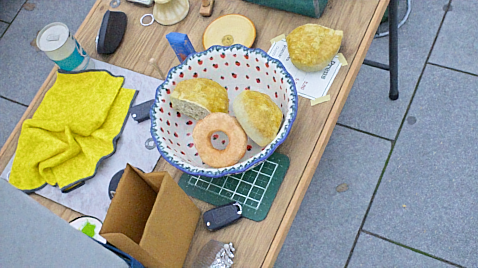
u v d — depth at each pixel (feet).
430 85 6.323
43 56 7.685
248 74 3.809
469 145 5.939
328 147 6.259
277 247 3.395
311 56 3.731
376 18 3.925
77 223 3.165
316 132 3.651
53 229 1.115
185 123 3.830
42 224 1.082
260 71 3.731
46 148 3.911
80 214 3.751
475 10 6.610
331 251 5.768
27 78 7.577
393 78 5.976
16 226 1.021
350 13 3.987
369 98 6.409
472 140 5.955
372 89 6.449
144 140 3.875
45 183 3.880
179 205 3.274
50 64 7.598
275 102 3.754
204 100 3.607
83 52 4.084
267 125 3.434
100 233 2.988
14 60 7.764
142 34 4.295
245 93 3.524
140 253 3.267
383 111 6.306
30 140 3.947
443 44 6.508
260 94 3.555
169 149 3.496
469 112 6.094
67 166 3.872
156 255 3.104
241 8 4.205
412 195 5.840
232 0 4.255
